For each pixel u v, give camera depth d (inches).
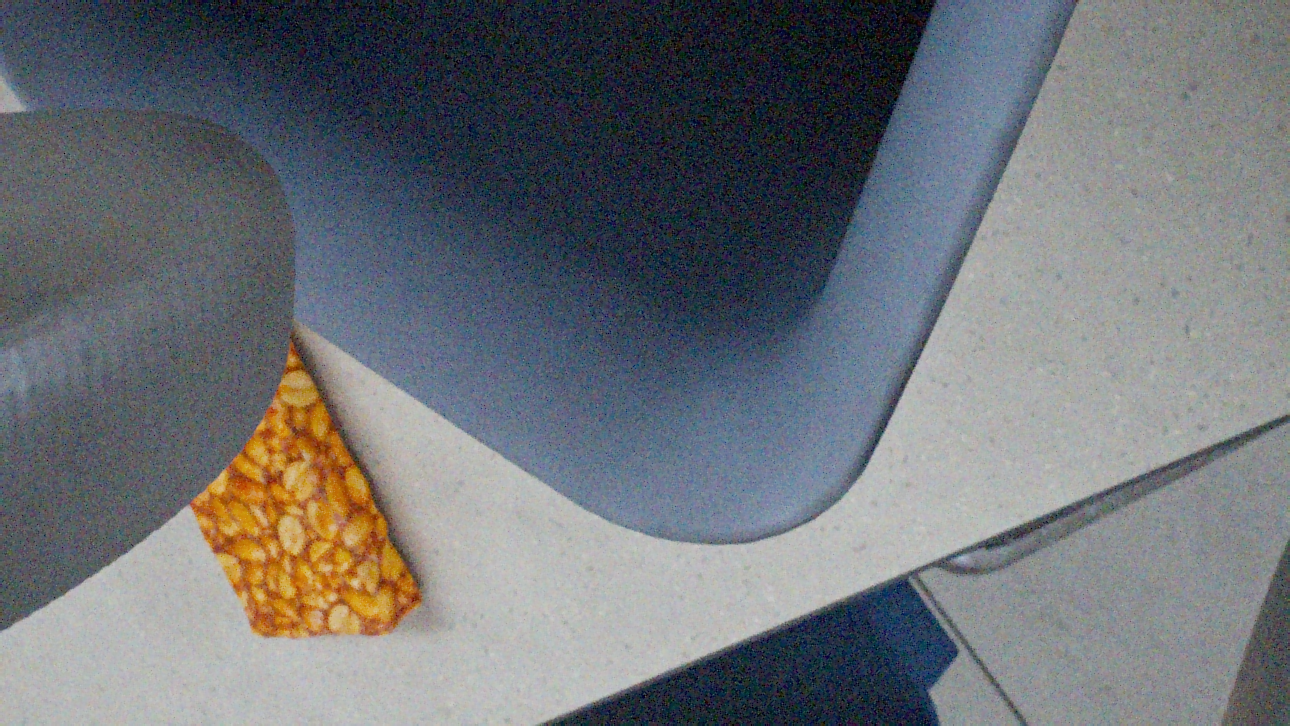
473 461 22.43
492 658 23.66
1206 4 16.54
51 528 5.15
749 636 21.73
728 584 21.54
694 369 13.29
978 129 10.92
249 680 25.84
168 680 26.60
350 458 23.10
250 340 5.45
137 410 5.20
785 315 13.30
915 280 11.50
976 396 19.14
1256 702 2.90
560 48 14.41
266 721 26.05
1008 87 10.69
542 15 14.53
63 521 5.17
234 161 5.47
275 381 5.67
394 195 13.74
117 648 26.79
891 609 38.45
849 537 20.54
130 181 5.23
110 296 5.07
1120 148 17.42
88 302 5.03
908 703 38.34
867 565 20.59
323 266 13.67
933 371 19.24
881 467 19.99
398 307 13.56
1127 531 58.83
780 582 21.20
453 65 14.25
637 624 22.38
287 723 25.87
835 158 14.30
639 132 14.17
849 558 20.66
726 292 13.61
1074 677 61.92
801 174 14.20
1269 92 16.62
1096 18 17.01
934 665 38.62
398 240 13.65
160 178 5.28
